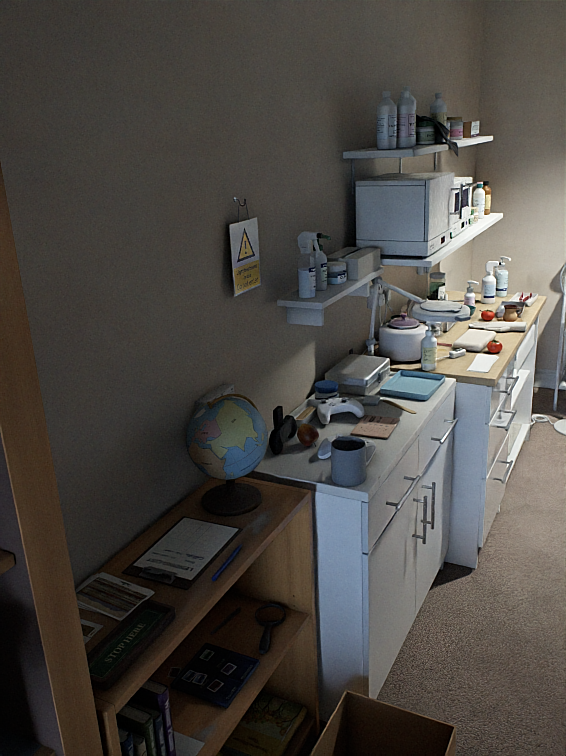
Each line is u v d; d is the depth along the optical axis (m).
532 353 3.702
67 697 1.069
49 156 1.300
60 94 1.306
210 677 1.721
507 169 4.284
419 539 2.335
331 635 2.002
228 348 1.952
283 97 2.067
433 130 2.723
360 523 1.831
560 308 4.408
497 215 3.491
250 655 1.790
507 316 3.140
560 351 4.111
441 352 2.824
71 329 1.401
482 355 2.754
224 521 1.693
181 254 1.704
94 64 1.375
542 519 3.116
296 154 2.183
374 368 2.491
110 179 1.452
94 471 1.512
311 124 2.252
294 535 1.865
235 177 1.882
